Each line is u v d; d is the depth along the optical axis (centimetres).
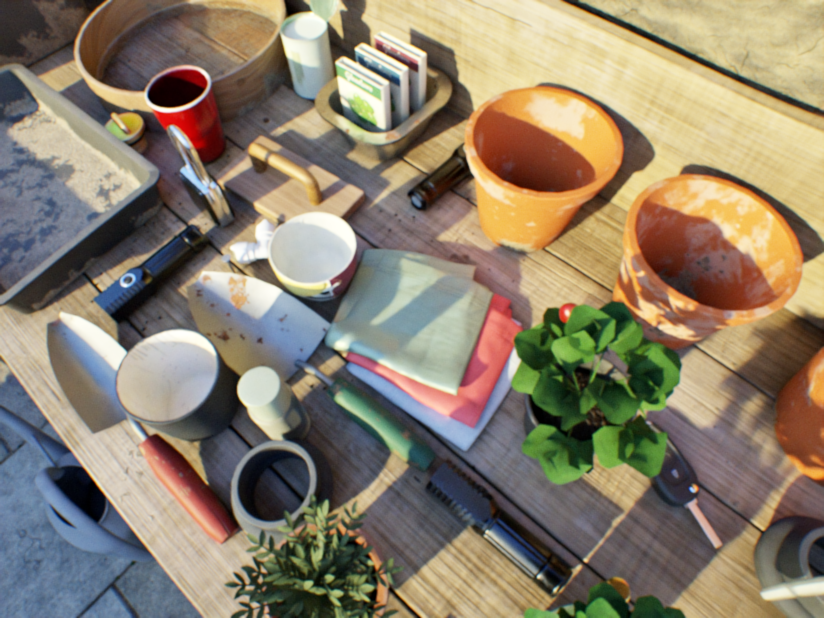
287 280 50.8
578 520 45.1
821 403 40.6
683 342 49.2
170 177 66.0
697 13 44.5
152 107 58.0
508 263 58.0
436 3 58.6
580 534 44.5
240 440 49.5
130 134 64.6
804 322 53.3
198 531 45.7
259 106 71.7
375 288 55.1
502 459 47.8
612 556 43.6
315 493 42.5
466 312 52.4
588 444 38.6
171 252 56.8
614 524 44.8
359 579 31.7
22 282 52.5
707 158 48.9
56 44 79.1
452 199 62.7
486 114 52.6
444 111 70.0
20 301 53.9
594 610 28.3
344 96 62.5
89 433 50.3
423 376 48.7
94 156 68.0
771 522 44.2
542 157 58.3
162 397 49.3
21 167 67.7
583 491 46.2
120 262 59.9
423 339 51.1
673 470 45.4
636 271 43.6
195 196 57.7
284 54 72.1
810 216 45.5
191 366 50.4
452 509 43.4
